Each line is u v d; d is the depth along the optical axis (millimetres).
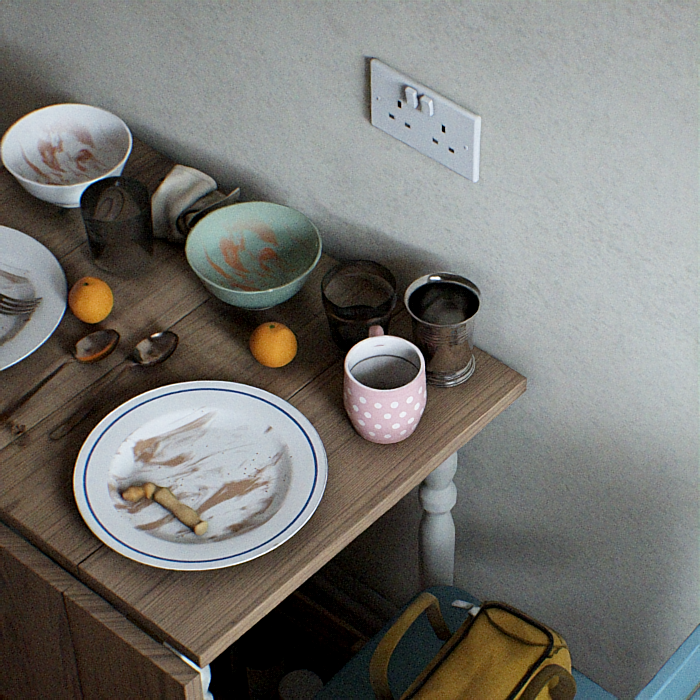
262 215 2368
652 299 2079
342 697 2342
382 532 2718
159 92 2470
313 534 2116
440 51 2079
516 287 2219
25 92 2683
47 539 2102
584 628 2521
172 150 2525
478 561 2597
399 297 2378
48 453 2181
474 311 2214
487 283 2250
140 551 2067
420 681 2174
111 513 2102
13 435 2186
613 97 1949
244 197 2477
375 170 2268
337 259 2419
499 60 2027
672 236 2005
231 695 2872
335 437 2209
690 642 1937
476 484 2497
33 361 2272
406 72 2134
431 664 2196
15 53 2643
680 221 1985
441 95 2113
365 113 2221
